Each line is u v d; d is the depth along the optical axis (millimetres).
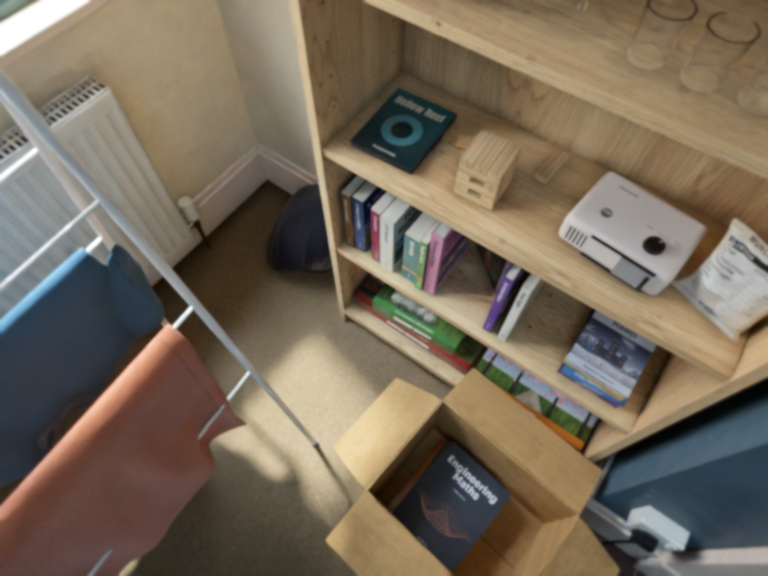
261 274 1734
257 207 1869
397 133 968
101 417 771
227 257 1767
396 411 1260
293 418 1287
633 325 797
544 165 926
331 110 928
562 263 846
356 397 1530
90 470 777
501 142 855
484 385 1301
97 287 950
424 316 1448
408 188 923
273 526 1366
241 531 1361
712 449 821
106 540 879
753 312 734
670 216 813
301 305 1677
